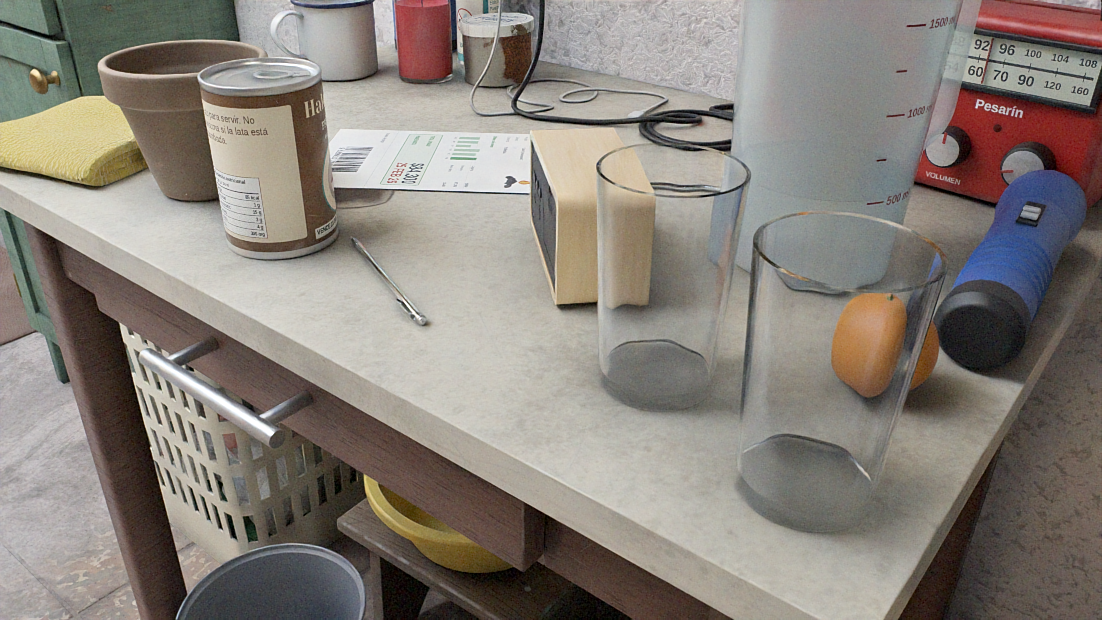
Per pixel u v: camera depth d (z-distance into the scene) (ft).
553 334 1.651
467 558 3.343
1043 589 2.940
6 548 4.544
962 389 1.507
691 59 3.025
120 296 2.232
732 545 1.185
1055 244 1.730
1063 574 2.876
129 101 1.987
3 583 4.341
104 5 4.028
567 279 1.694
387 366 1.553
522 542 1.535
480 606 3.321
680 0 2.969
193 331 2.041
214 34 4.490
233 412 1.744
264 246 1.890
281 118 1.773
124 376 2.861
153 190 2.243
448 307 1.736
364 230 2.044
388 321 1.687
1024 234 1.699
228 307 1.740
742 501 1.260
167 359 1.901
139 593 3.275
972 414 1.445
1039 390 2.703
